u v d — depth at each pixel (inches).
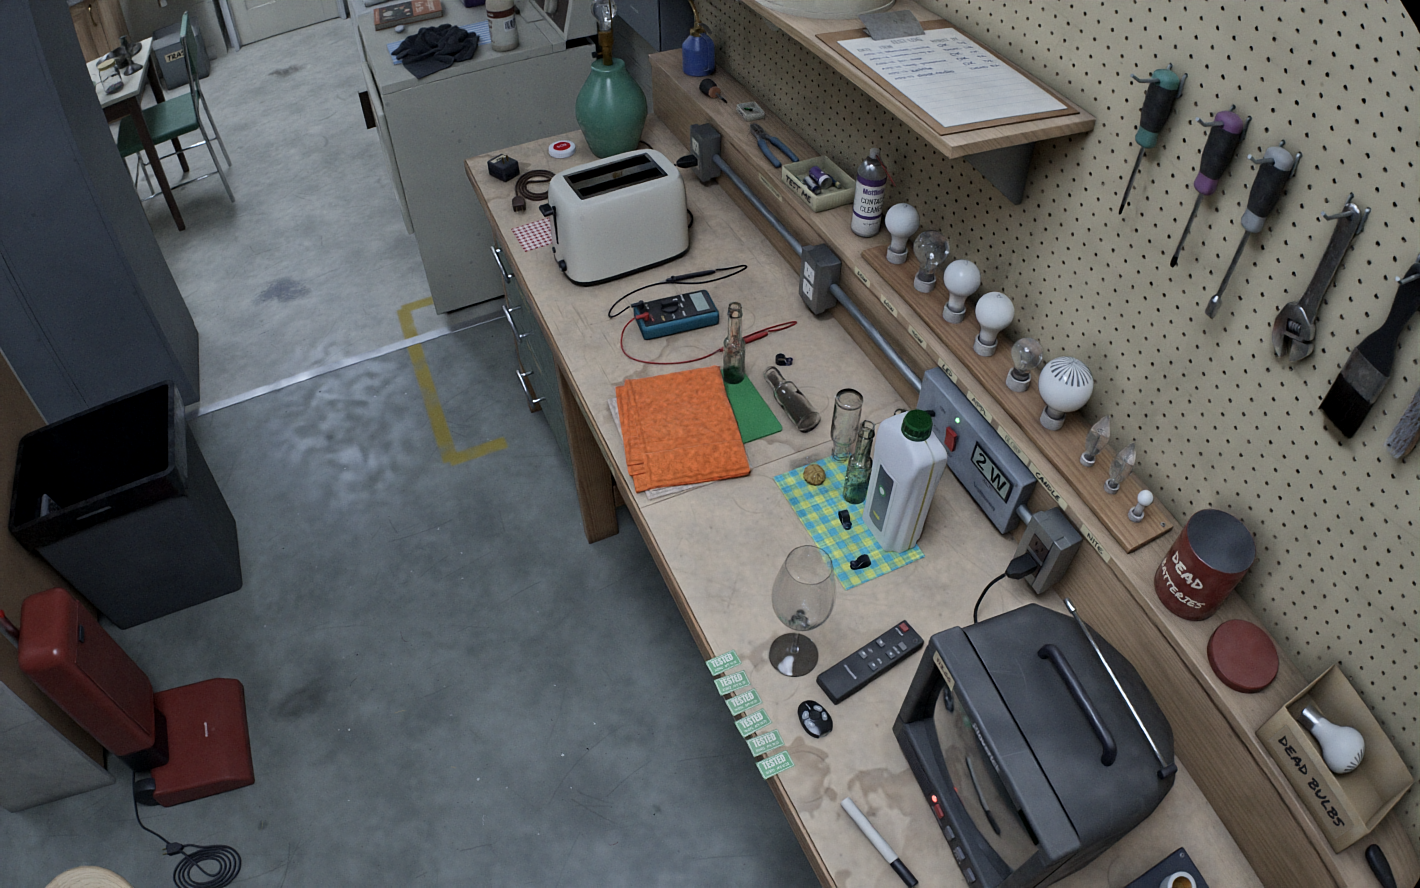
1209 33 32.56
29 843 71.31
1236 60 31.80
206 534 84.66
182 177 155.22
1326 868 32.65
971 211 54.33
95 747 75.58
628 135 80.15
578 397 62.25
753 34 73.20
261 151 159.19
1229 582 38.31
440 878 72.77
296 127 164.83
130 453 87.34
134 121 124.24
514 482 102.68
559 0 100.61
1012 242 51.57
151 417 85.86
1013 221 50.79
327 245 135.91
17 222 83.54
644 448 56.71
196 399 112.73
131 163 161.89
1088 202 44.24
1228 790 39.27
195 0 182.80
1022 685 35.47
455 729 82.49
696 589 51.31
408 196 106.73
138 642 88.25
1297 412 35.25
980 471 52.09
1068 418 49.85
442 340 119.44
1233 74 32.28
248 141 162.62
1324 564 35.72
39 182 82.00
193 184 152.89
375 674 86.37
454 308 121.89
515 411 110.20
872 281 59.07
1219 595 39.19
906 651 47.38
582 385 62.53
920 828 41.56
